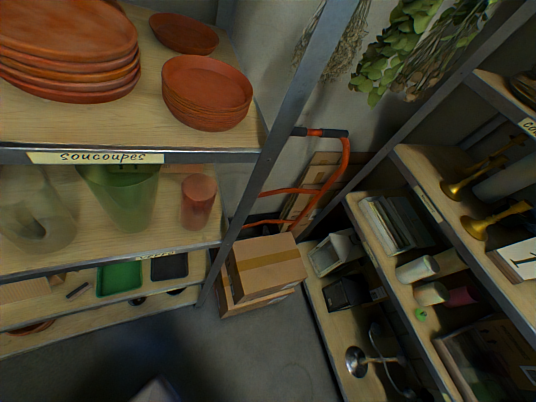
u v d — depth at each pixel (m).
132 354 1.150
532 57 0.954
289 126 0.373
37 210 0.582
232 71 0.432
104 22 0.369
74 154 0.303
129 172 0.718
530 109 0.626
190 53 0.502
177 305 1.210
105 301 0.825
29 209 0.579
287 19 0.694
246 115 0.453
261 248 1.182
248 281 1.067
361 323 1.480
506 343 0.886
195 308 1.340
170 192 0.725
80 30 0.339
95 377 1.075
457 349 0.884
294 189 0.985
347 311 1.495
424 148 1.004
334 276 1.608
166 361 1.174
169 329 1.248
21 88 0.314
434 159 0.976
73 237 0.573
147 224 0.646
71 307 0.790
